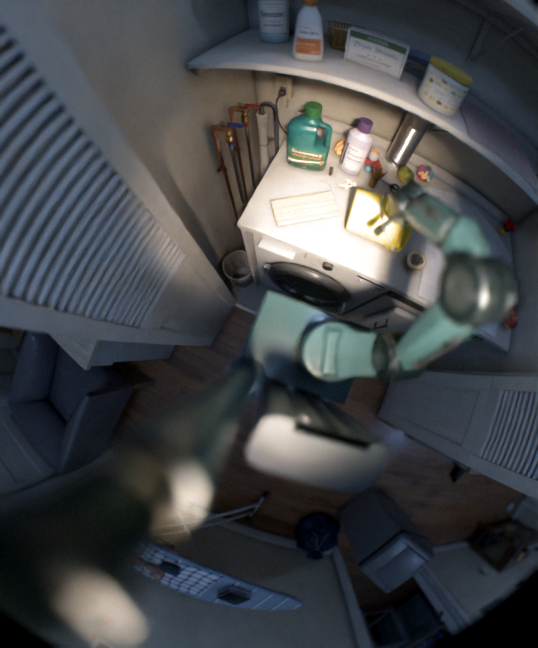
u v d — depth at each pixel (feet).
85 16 0.450
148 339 2.345
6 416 3.166
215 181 3.101
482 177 1.934
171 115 1.705
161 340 2.659
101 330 1.563
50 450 2.633
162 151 1.876
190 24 1.100
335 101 2.408
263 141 3.556
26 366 3.148
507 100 0.757
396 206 1.124
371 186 2.533
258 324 1.758
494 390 1.517
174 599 1.115
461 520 2.438
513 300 0.466
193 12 1.005
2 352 4.931
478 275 0.519
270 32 1.287
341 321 1.690
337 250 2.388
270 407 0.996
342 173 2.654
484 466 1.063
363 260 2.326
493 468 0.920
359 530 2.596
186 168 2.353
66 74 0.471
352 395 4.501
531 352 1.281
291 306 1.766
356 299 3.452
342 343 1.411
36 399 3.317
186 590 1.262
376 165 2.526
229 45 1.476
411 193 1.030
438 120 0.975
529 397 0.924
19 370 3.062
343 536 3.322
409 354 1.001
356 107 2.335
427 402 2.818
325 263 2.719
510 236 2.109
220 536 3.194
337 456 0.754
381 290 2.673
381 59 1.038
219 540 3.048
